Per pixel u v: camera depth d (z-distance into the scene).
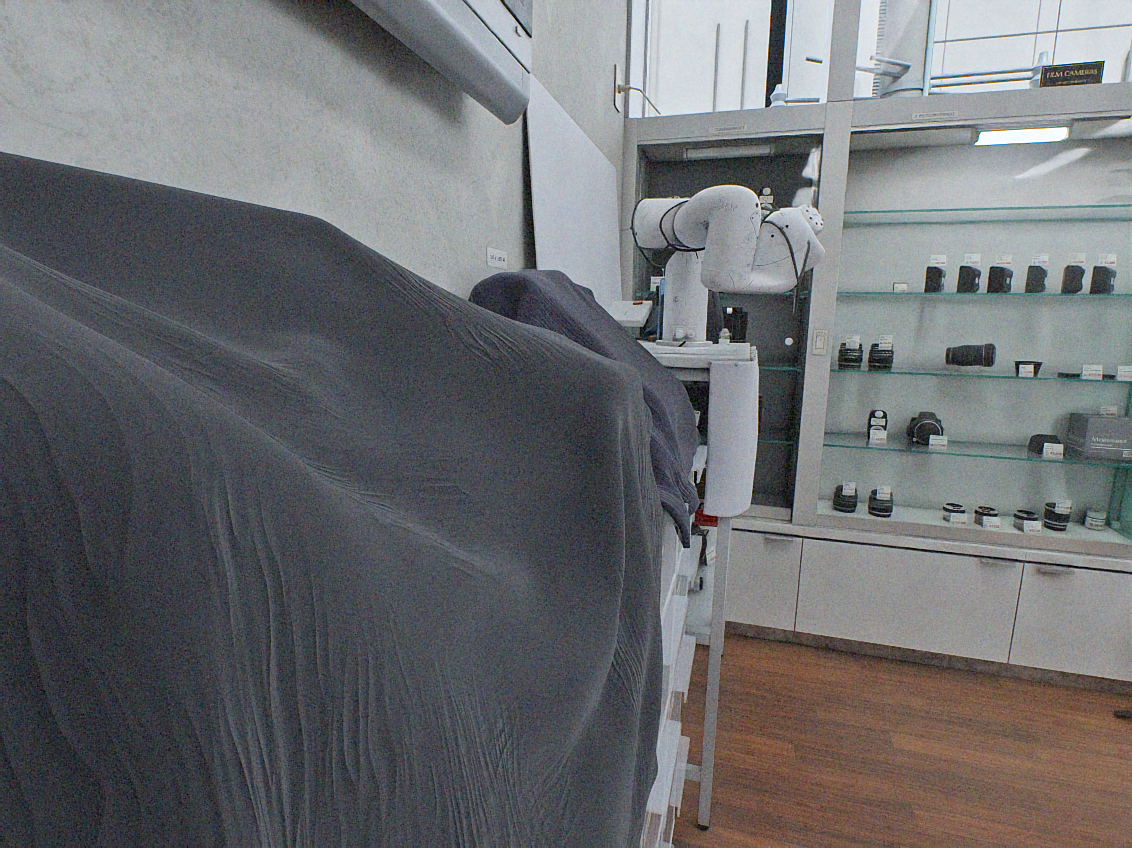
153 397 0.105
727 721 1.710
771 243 1.034
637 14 2.032
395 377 0.400
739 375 1.130
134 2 0.426
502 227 1.083
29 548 0.080
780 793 1.449
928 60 3.334
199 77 0.480
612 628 0.363
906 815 1.386
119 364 0.106
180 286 0.324
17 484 0.079
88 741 0.084
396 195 0.758
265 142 0.550
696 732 1.662
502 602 0.283
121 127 0.424
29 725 0.080
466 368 0.442
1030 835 1.331
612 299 1.812
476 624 0.246
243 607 0.112
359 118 0.677
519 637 0.289
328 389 0.332
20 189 0.278
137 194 0.334
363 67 0.678
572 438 0.449
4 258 0.157
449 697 0.195
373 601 0.161
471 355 0.453
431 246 0.849
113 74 0.416
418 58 0.784
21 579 0.080
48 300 0.162
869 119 1.776
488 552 0.325
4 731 0.078
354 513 0.177
